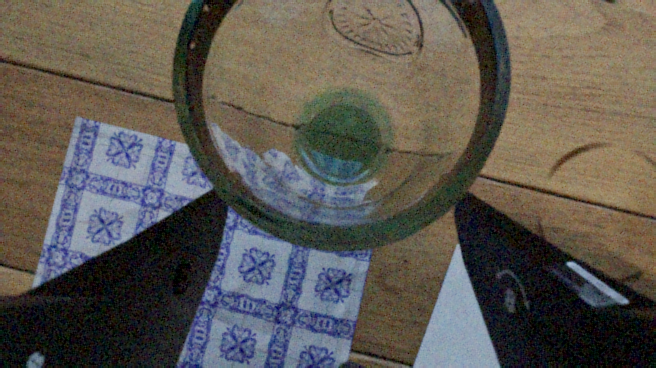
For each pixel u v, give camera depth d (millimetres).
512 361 94
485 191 340
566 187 339
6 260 342
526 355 88
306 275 340
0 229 342
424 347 338
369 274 340
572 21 340
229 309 340
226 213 128
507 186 340
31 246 342
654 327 56
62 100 342
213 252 117
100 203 341
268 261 340
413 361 340
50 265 341
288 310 339
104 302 73
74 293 74
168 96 341
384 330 340
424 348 338
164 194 340
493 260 100
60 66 342
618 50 340
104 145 341
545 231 340
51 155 342
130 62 342
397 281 340
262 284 340
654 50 340
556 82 340
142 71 342
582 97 340
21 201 342
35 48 342
